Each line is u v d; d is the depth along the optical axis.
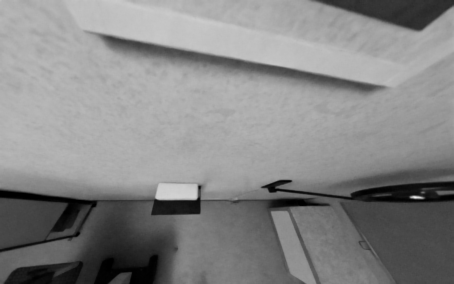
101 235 1.166
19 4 0.084
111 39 0.102
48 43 0.104
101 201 1.341
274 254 1.280
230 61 0.119
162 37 0.091
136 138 0.237
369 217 0.997
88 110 0.171
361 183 0.688
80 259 1.049
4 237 0.675
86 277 0.992
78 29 0.096
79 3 0.076
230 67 0.124
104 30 0.087
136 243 1.168
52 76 0.129
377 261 0.954
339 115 0.189
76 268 1.008
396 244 0.859
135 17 0.081
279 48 0.098
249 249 1.274
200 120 0.194
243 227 1.394
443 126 0.219
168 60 0.117
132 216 1.298
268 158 0.339
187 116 0.185
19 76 0.128
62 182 0.547
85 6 0.077
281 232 1.276
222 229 1.350
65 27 0.095
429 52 0.103
